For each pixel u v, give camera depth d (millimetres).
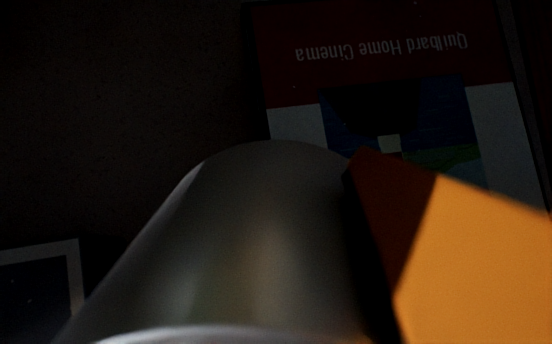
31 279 135
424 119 214
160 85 216
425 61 220
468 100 218
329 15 218
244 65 223
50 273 135
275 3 216
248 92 221
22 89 208
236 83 221
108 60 215
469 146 214
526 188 213
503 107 220
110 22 219
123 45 218
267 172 57
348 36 217
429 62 220
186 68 219
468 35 225
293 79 210
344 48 216
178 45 221
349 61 215
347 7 220
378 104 213
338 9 220
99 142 208
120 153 208
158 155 210
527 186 213
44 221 198
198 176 65
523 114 220
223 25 226
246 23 212
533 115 237
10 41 212
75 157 205
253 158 64
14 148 203
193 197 54
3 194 198
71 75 212
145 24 221
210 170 65
